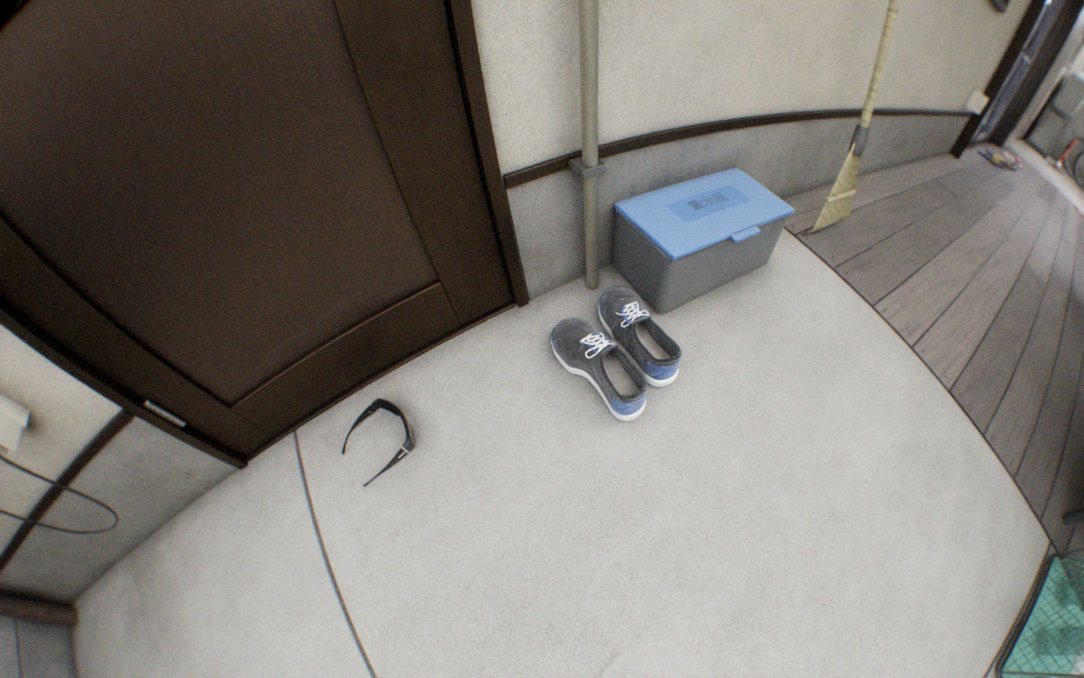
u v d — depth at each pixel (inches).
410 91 14.59
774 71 25.04
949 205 49.07
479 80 15.66
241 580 20.16
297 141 13.03
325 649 19.01
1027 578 21.54
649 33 18.09
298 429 26.57
